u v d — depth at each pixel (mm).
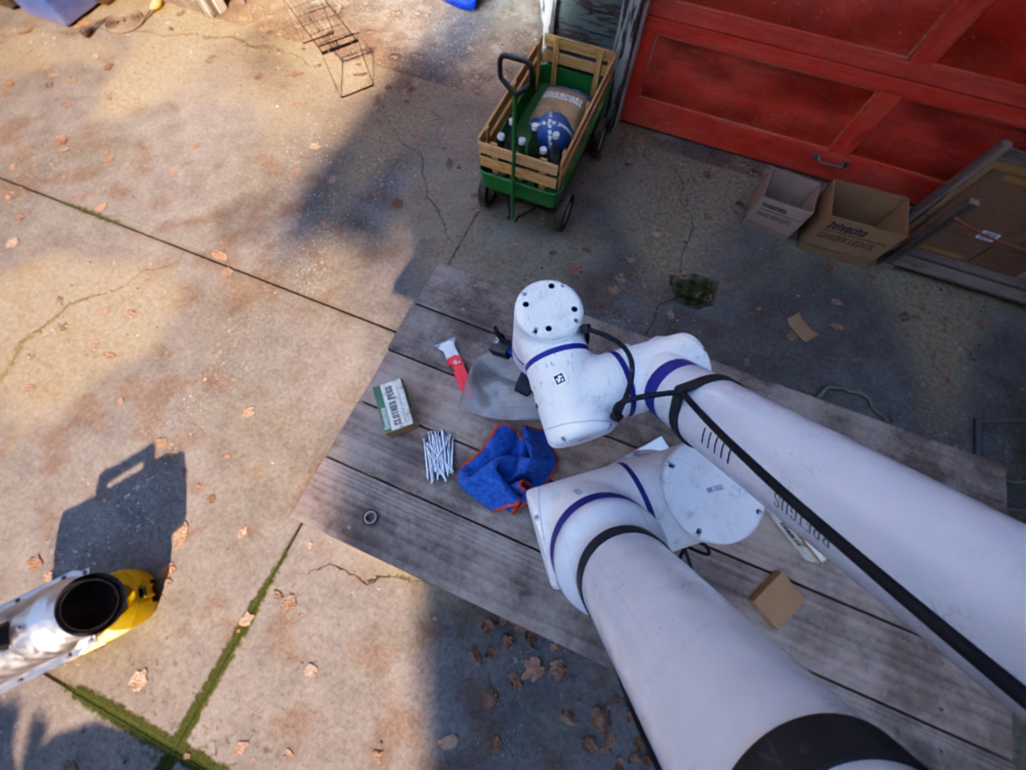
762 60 1843
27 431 1676
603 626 345
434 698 1363
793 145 2114
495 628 1438
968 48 1565
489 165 1748
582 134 1783
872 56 1685
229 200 2129
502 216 2109
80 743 1310
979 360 1837
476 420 896
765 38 1768
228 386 1756
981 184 1683
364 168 2220
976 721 709
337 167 2220
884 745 173
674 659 250
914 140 1899
